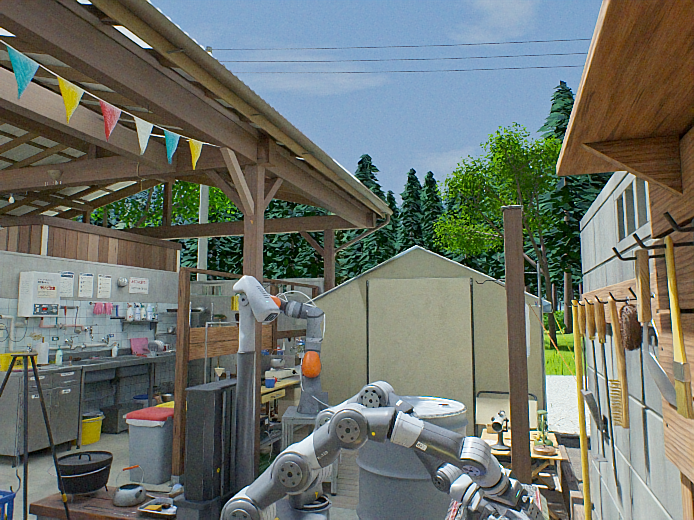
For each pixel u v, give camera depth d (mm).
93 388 6159
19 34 2203
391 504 2607
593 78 502
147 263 7292
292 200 7676
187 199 22228
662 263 748
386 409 1119
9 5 2082
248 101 3383
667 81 508
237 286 1415
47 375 4896
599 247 1756
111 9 2321
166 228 8146
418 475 2584
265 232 7571
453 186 20546
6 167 7101
